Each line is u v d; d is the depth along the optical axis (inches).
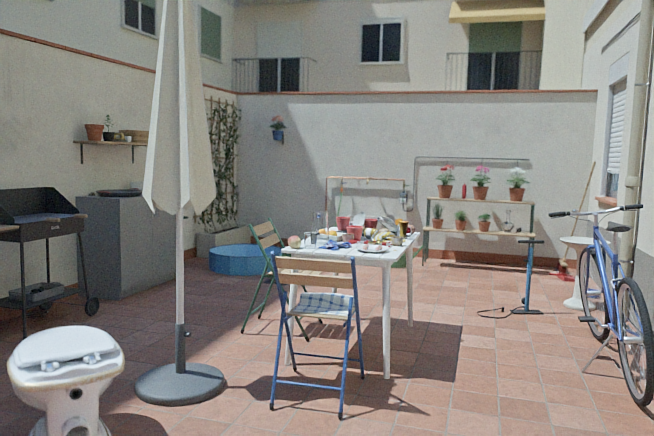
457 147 261.48
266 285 205.25
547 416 105.79
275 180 289.91
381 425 100.60
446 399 112.13
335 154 279.06
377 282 214.85
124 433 95.36
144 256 189.50
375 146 272.75
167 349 136.40
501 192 257.84
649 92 163.28
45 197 162.04
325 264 102.84
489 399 112.59
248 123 290.99
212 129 265.24
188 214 250.23
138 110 210.32
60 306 171.03
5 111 152.51
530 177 253.49
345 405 108.20
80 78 179.67
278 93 283.63
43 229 144.34
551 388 118.91
